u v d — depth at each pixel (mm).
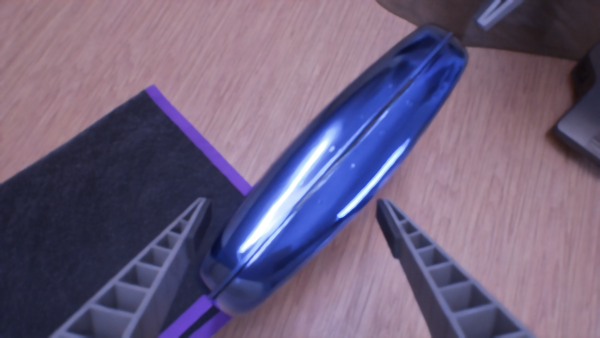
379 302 254
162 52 335
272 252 139
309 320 251
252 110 311
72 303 250
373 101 159
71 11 355
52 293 252
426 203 278
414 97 163
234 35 340
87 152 290
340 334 247
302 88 318
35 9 357
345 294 256
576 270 259
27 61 335
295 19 346
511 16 339
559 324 246
